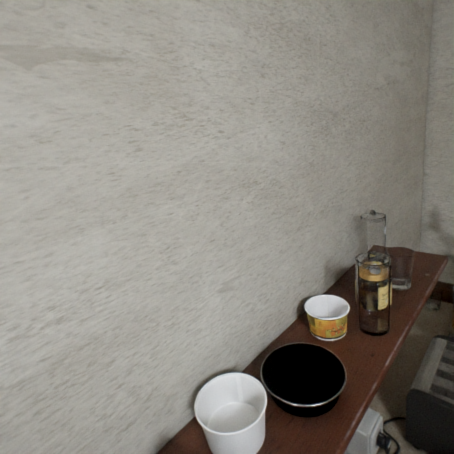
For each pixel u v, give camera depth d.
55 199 0.360
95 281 0.405
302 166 0.732
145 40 0.418
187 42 0.466
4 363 0.343
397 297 0.811
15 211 0.334
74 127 0.366
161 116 0.448
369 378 0.584
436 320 1.481
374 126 1.021
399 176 1.269
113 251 0.418
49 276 0.365
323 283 0.878
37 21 0.330
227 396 0.557
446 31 1.325
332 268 0.909
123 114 0.407
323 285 0.879
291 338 0.719
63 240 0.371
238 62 0.546
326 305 0.761
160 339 0.490
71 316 0.388
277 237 0.690
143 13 0.412
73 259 0.382
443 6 1.309
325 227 0.849
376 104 1.013
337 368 0.582
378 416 0.942
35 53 0.331
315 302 0.758
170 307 0.497
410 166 1.365
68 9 0.349
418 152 1.431
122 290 0.434
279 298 0.723
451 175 1.466
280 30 0.619
